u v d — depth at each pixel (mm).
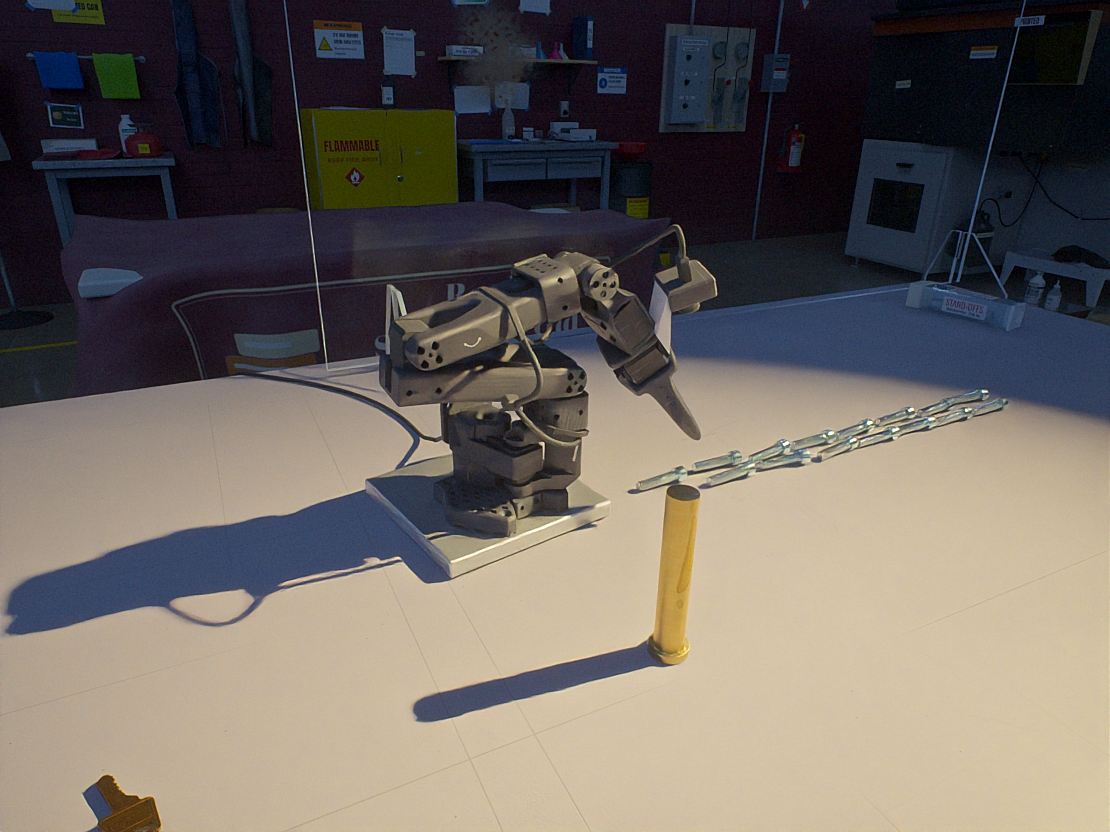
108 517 615
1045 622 508
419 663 464
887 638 491
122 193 4406
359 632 490
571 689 446
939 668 466
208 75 4367
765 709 433
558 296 518
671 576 444
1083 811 374
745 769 395
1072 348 1064
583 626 498
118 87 4093
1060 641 490
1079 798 381
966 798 380
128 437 754
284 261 2133
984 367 984
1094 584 548
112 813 360
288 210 4793
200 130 4319
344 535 595
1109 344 1083
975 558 577
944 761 401
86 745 403
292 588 531
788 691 446
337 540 588
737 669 463
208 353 2219
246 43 4310
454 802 374
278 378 902
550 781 386
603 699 439
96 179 4323
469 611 511
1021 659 474
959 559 576
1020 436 786
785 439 736
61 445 735
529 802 375
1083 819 370
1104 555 583
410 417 809
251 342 2195
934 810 373
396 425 790
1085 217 5002
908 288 1329
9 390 3200
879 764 399
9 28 3907
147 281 1993
